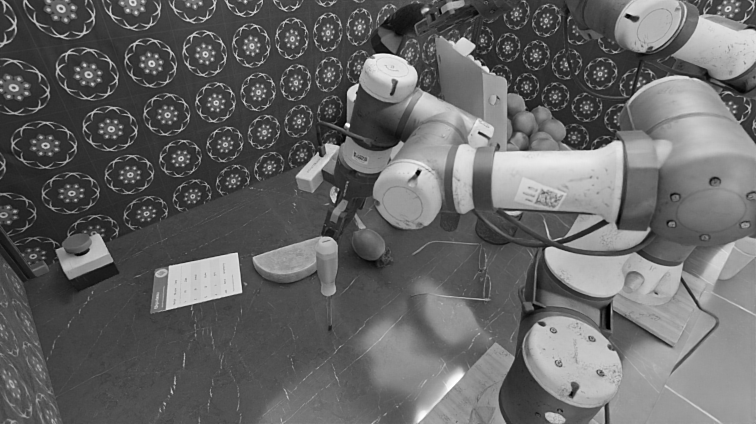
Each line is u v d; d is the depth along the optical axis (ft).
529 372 1.257
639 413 1.804
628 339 2.120
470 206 1.114
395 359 1.962
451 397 1.786
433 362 1.959
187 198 2.755
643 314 2.214
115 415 1.692
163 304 2.156
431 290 2.328
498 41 3.979
